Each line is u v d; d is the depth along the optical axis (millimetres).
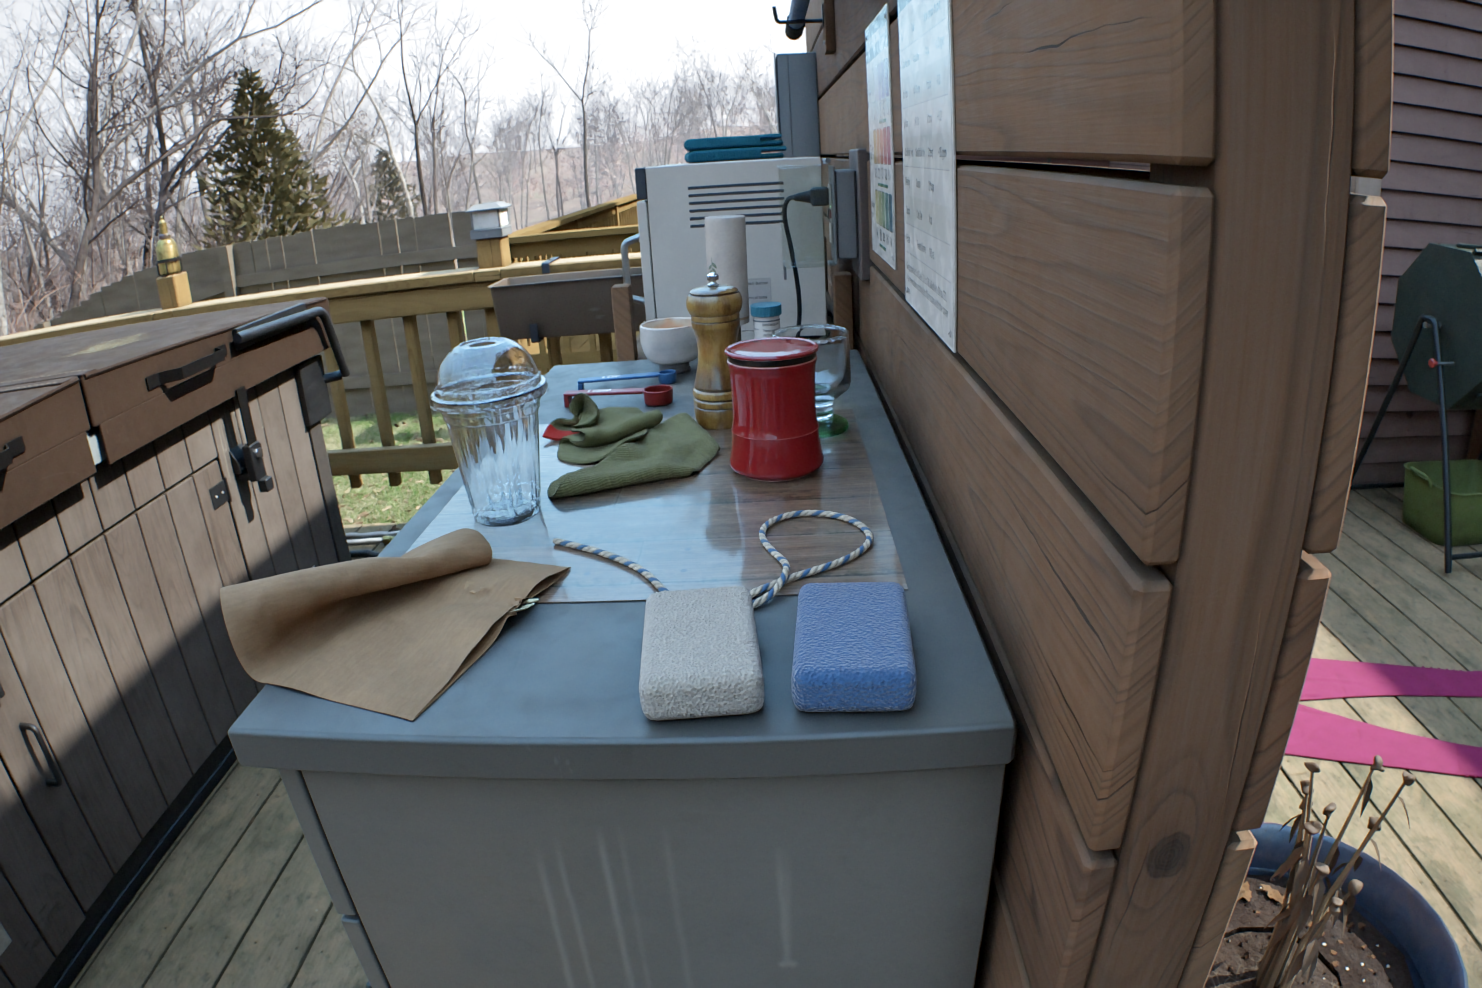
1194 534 302
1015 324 468
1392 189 2526
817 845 500
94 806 1328
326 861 526
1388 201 2537
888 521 704
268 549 2041
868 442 890
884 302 1041
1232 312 272
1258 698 329
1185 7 236
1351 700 1780
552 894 523
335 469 2994
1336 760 1597
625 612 589
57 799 1236
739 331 1196
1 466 1092
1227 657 322
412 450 2961
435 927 541
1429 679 1791
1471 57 2322
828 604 527
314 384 2260
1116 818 352
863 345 1368
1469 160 2452
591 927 533
